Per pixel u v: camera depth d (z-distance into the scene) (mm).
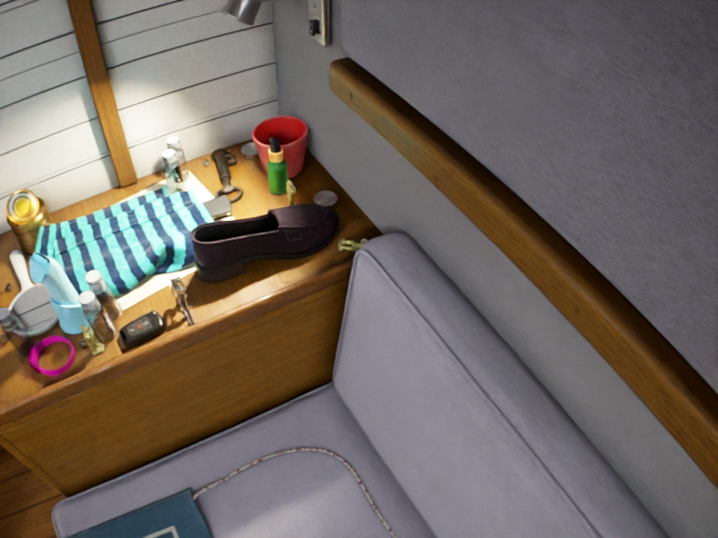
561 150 441
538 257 513
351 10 646
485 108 509
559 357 627
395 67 617
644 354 429
